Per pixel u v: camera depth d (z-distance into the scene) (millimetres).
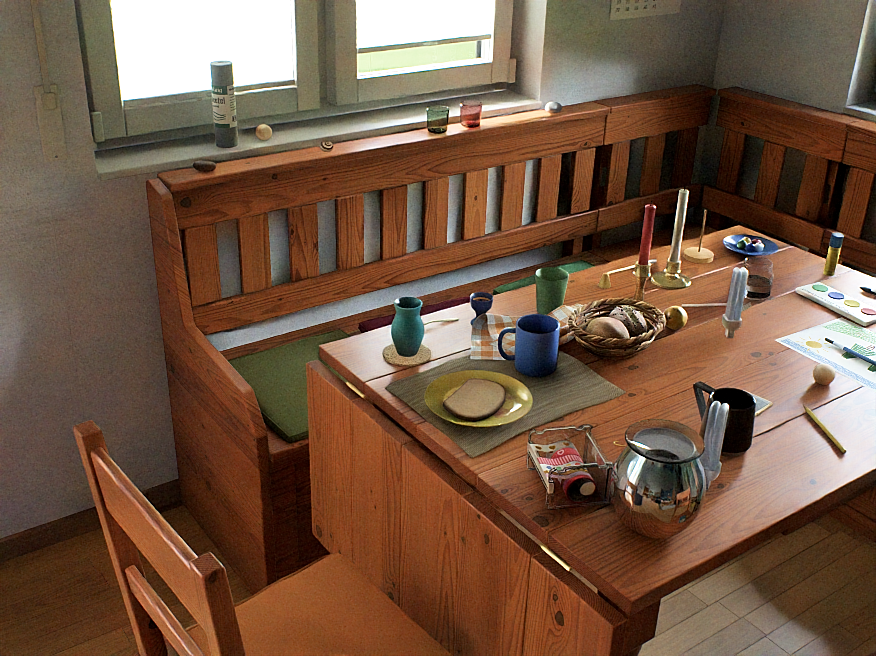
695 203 3311
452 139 2601
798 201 3012
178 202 2234
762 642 2243
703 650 2216
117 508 1332
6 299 2189
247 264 2404
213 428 2268
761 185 3111
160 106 2320
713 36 3197
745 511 1473
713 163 3365
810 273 2286
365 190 2521
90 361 2365
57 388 2343
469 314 2048
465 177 2703
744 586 2409
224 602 1119
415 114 2691
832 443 1645
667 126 3095
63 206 2182
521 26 2855
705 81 3260
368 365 1844
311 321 2703
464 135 2619
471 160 2686
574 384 1794
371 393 1774
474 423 1646
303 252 2486
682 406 1740
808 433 1671
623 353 1866
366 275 2617
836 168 2905
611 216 3091
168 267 2254
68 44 2055
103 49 2193
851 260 2898
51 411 2357
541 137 2803
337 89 2577
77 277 2265
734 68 3200
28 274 2196
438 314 2045
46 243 2192
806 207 2994
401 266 2675
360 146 2478
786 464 1586
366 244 2709
